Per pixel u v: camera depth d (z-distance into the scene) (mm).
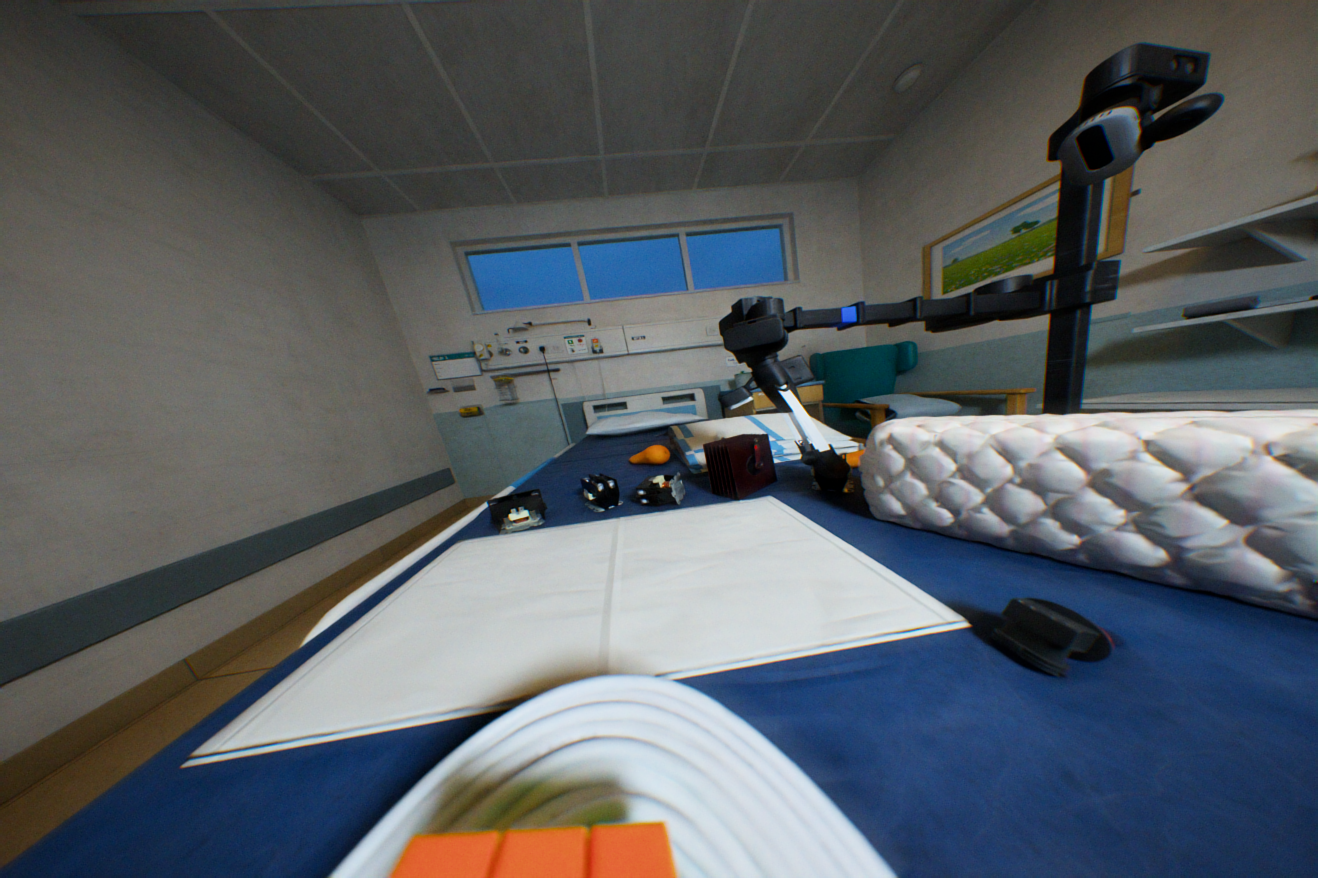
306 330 1247
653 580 232
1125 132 389
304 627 932
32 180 697
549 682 155
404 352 1795
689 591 213
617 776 84
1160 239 919
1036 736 111
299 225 1320
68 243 726
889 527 274
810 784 79
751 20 1000
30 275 668
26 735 560
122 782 136
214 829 113
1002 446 203
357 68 1000
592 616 200
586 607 210
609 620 194
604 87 1153
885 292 1850
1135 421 177
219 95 1028
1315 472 129
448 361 1861
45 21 767
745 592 205
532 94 1147
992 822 91
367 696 160
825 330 2036
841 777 106
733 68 1140
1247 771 95
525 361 1841
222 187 1067
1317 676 119
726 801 74
